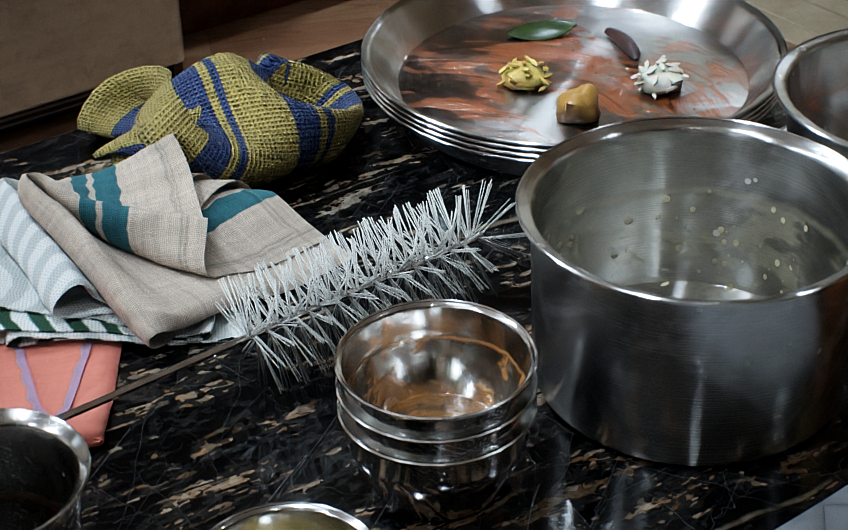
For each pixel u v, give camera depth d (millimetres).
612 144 717
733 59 941
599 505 636
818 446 664
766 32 932
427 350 656
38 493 563
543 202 694
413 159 874
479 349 652
